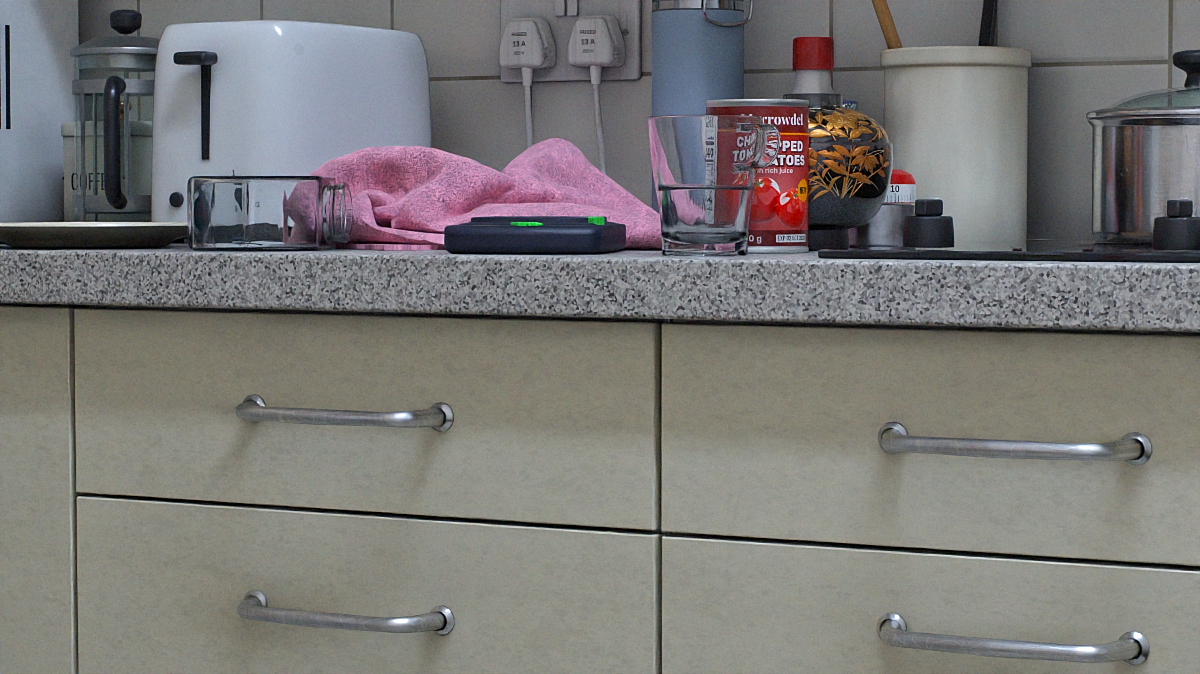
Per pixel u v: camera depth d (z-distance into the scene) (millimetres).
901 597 1710
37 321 2035
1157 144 1949
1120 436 1637
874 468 1715
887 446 1672
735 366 1759
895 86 2173
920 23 2294
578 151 2137
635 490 1798
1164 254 1645
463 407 1859
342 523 1911
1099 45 2220
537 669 1840
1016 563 1673
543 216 1984
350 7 2568
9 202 2582
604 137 2444
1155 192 1951
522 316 1856
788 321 1715
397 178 2071
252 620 1952
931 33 2290
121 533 2006
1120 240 1978
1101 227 1998
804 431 1737
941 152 2146
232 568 1958
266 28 2248
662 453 1787
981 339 1677
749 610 1762
